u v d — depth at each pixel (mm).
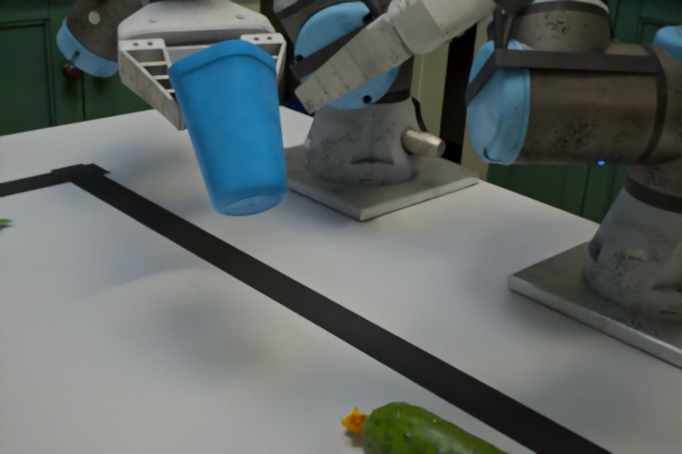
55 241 784
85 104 1695
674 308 684
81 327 654
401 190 909
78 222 824
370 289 737
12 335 639
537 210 919
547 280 740
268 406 579
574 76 625
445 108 3230
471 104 686
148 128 1088
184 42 669
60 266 741
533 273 751
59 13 1601
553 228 878
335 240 821
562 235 863
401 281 753
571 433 571
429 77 2357
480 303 726
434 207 909
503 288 753
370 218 872
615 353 666
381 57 498
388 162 916
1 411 557
